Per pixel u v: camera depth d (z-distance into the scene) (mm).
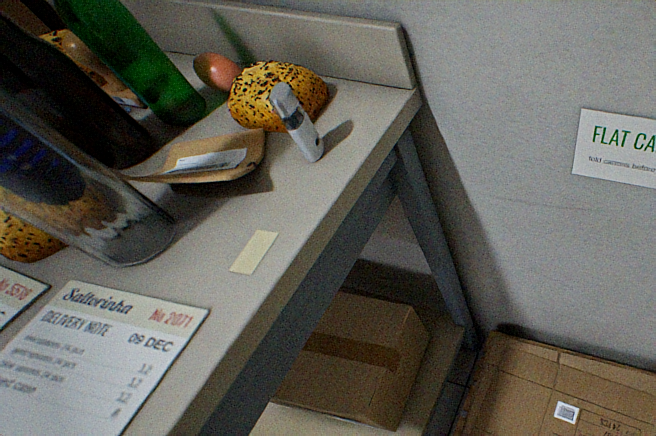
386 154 432
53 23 528
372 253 937
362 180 400
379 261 968
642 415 911
